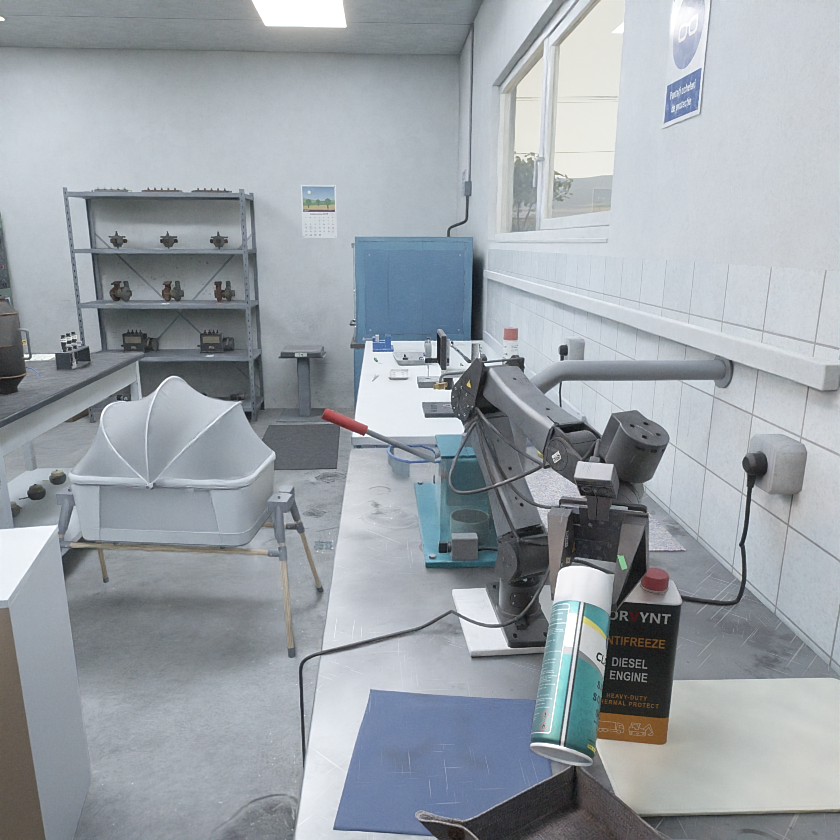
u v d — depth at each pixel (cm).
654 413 170.2
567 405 239.8
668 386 161.7
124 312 616.1
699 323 145.7
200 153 586.5
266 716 226.5
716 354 133.2
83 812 188.2
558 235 279.3
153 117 577.7
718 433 137.8
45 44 550.8
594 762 82.7
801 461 109.3
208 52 567.6
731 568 133.2
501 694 95.1
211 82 573.3
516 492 106.9
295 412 625.0
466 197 514.6
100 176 587.0
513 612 109.9
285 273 614.7
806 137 109.1
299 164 592.7
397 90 582.0
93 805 190.5
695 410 147.9
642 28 176.5
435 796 77.4
